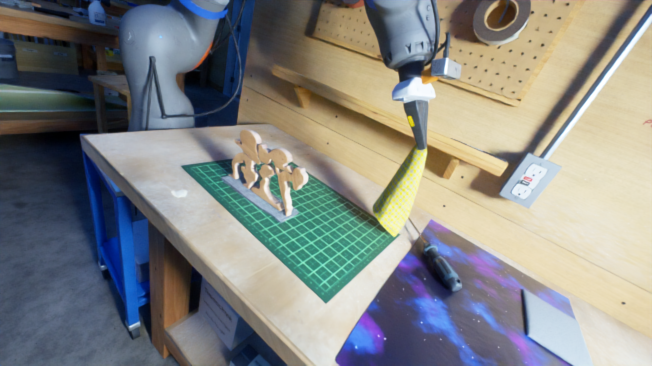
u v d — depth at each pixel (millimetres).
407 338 382
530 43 555
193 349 846
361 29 745
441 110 702
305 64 900
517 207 660
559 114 573
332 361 322
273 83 999
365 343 355
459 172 715
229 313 816
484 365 382
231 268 395
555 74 561
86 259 1198
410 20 439
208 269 391
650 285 557
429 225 711
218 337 901
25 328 912
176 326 890
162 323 865
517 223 668
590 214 585
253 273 400
